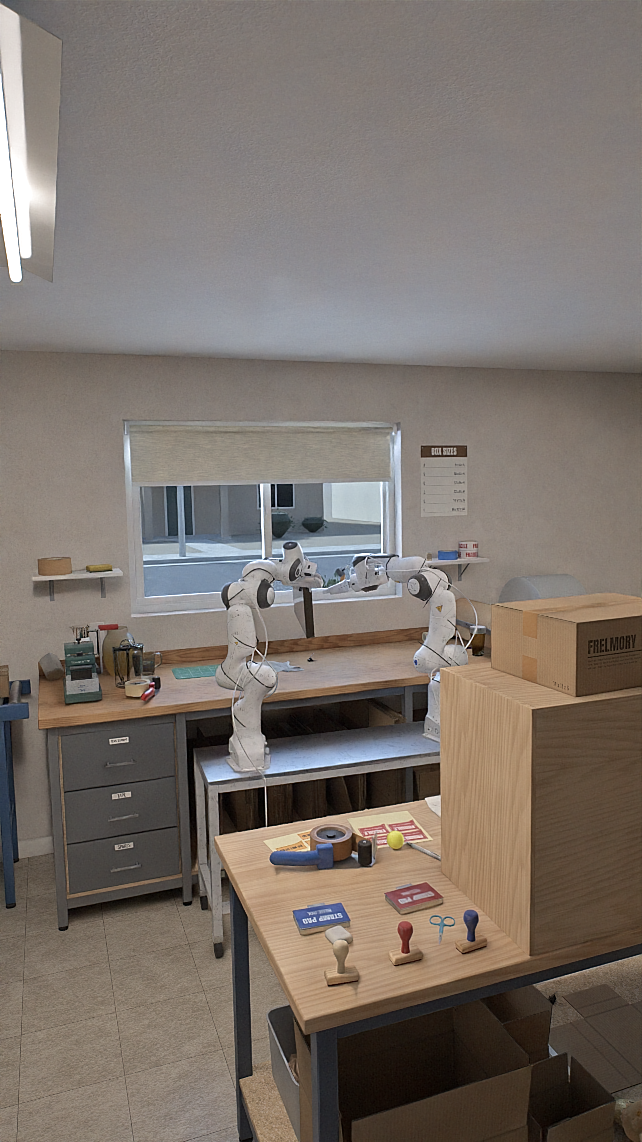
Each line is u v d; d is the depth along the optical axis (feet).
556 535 15.297
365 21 3.545
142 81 4.028
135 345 11.466
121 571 11.986
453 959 4.940
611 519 15.717
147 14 3.459
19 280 6.781
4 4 3.368
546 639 5.229
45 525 12.044
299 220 6.193
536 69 3.989
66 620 12.279
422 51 3.801
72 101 4.221
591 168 5.274
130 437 12.551
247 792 11.440
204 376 12.671
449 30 3.629
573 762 4.932
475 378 14.370
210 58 3.825
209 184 5.418
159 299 8.696
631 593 16.060
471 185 5.534
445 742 5.867
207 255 7.080
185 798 10.682
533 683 5.379
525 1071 5.145
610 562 15.805
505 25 3.598
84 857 10.277
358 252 7.081
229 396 12.840
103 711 10.149
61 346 11.426
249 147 4.839
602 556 15.724
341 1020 4.500
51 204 5.082
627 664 5.161
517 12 3.500
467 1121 5.062
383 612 14.161
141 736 10.390
